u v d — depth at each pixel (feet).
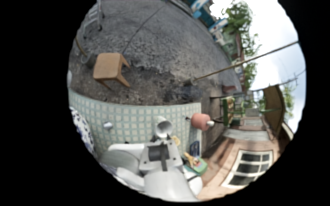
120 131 0.445
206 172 1.501
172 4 7.653
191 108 1.443
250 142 2.795
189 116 1.340
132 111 0.676
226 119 3.711
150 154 0.184
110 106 0.466
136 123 0.655
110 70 0.997
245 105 4.815
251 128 4.958
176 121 1.101
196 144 1.194
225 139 5.006
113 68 1.065
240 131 5.728
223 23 15.063
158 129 0.712
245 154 1.878
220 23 15.342
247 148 2.305
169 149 0.280
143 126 0.706
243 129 5.648
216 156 2.905
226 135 5.992
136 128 0.626
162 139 0.808
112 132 0.349
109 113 0.424
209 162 2.420
